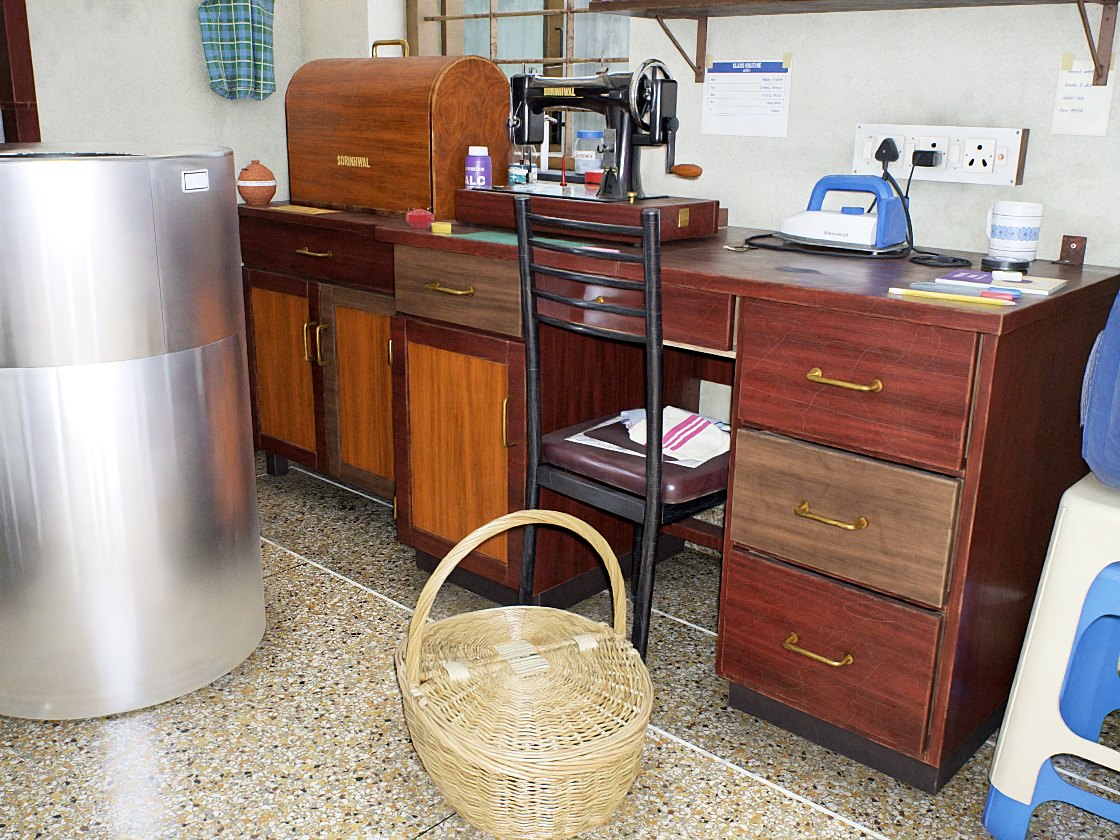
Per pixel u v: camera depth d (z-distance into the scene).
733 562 1.744
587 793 1.488
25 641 1.745
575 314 1.865
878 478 1.538
